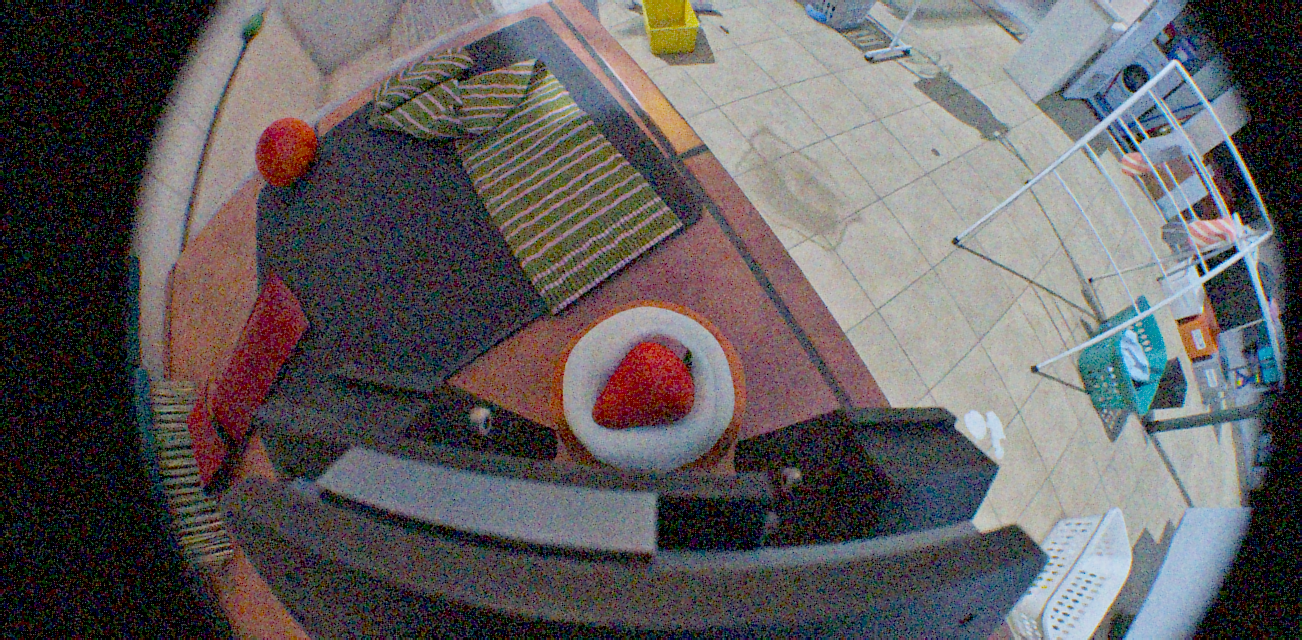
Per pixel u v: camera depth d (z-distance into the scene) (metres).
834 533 0.062
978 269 1.287
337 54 0.559
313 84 0.512
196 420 0.112
